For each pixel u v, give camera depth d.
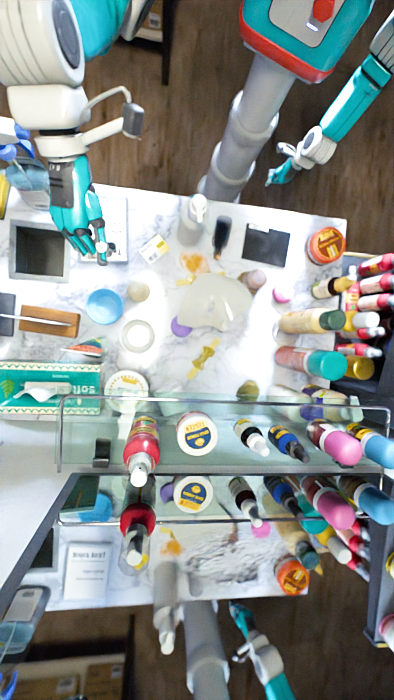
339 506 0.361
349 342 0.921
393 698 0.166
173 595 0.221
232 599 0.222
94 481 0.378
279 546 0.283
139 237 0.709
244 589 0.231
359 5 0.393
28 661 0.172
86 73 1.468
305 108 1.640
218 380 0.766
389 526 0.328
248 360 0.774
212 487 0.386
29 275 0.679
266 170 1.637
